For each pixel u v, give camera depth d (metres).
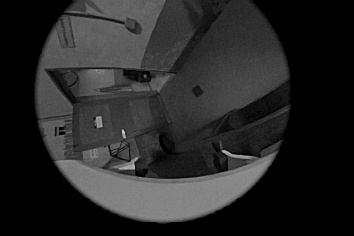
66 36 0.427
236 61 0.794
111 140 1.164
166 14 0.672
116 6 0.461
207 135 1.209
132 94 1.926
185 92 1.546
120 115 1.478
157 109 1.977
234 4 0.616
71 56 0.582
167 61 1.303
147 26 0.721
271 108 0.444
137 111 1.700
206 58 1.121
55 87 0.696
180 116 1.715
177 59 1.352
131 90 2.265
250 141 0.224
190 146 1.525
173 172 1.036
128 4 0.485
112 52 0.799
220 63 0.964
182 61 1.448
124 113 1.540
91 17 0.437
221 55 0.934
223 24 0.811
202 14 0.764
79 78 1.689
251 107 0.592
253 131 0.218
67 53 0.536
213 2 0.642
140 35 0.778
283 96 0.362
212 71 1.076
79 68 0.727
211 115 1.146
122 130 1.344
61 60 0.542
